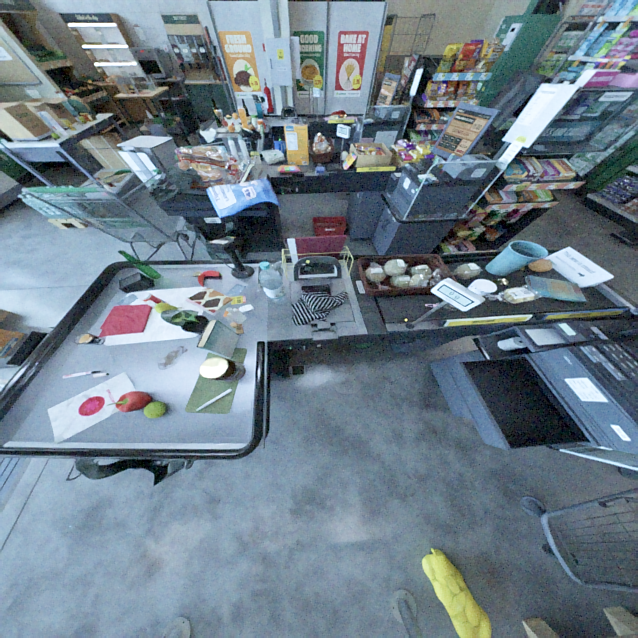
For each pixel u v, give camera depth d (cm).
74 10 405.9
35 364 70.0
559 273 96.6
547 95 100.1
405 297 88.0
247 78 372.1
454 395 122.7
